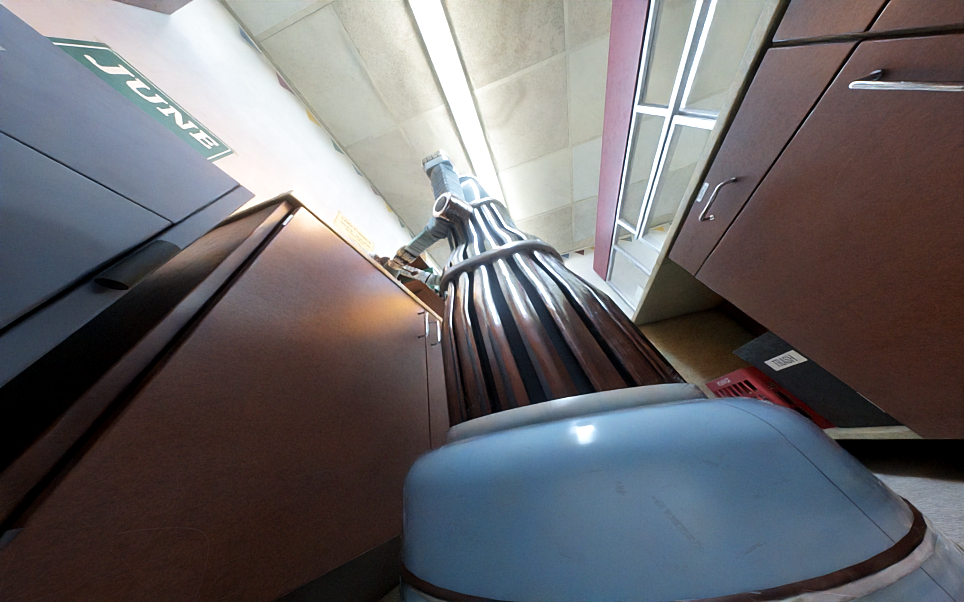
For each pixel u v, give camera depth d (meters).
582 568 0.121
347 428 0.385
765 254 0.576
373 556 0.404
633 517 0.127
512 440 0.183
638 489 0.134
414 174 2.013
